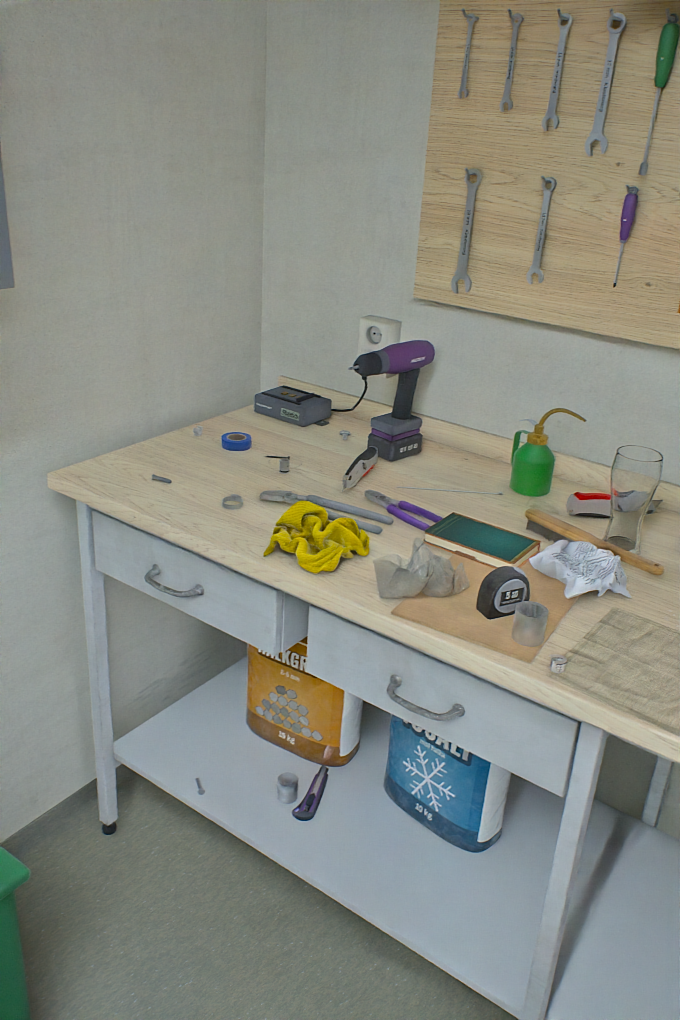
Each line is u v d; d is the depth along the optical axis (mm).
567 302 1640
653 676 1170
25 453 1682
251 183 1963
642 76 1450
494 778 1684
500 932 1607
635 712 1098
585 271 1602
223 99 1827
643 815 1875
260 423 1968
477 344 1808
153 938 1807
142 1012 1664
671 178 1471
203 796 1867
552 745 1230
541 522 1516
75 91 1548
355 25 1749
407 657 1337
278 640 1512
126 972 1735
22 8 1430
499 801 1730
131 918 1846
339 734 1922
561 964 1555
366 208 1861
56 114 1531
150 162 1722
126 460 1731
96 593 1781
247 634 1540
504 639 1223
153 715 2230
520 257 1666
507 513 1612
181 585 1606
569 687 1139
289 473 1721
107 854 1994
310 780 1929
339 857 1740
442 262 1764
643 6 1418
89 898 1885
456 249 1737
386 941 1832
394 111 1756
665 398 1619
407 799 1831
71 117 1556
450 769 1719
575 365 1700
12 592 1754
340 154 1858
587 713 1117
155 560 1628
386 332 1875
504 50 1566
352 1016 1680
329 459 1799
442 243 1751
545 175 1591
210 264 1933
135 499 1573
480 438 1856
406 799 1834
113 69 1597
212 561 1540
